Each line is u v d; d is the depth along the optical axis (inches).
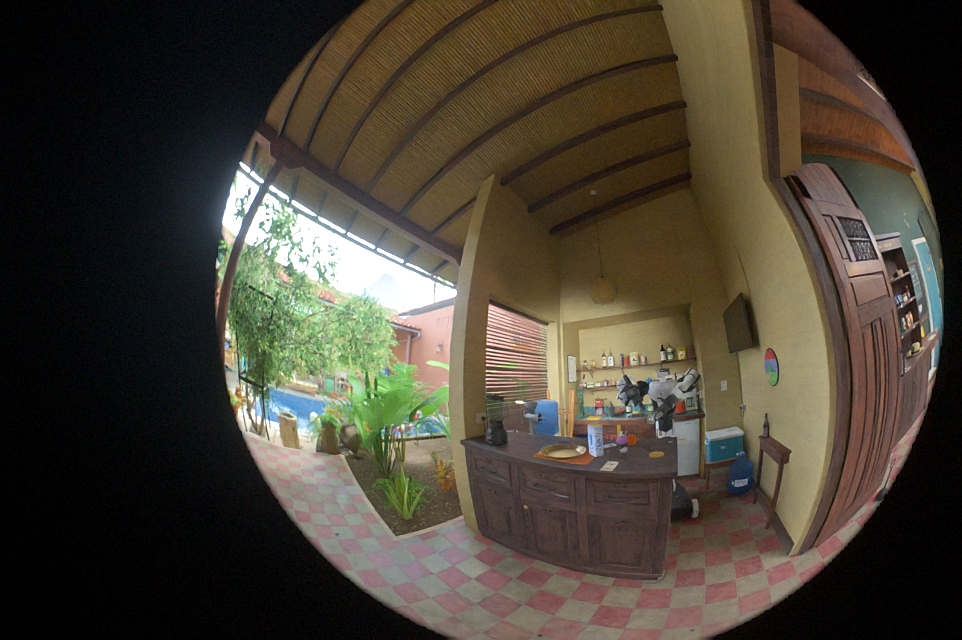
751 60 17.16
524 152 85.41
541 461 42.31
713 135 58.03
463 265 76.33
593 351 142.69
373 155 55.63
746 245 62.82
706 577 14.87
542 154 87.78
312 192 46.10
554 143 84.56
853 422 14.19
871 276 20.51
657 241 121.41
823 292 27.06
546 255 128.09
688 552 27.90
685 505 47.79
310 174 35.03
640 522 29.74
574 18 33.36
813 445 21.97
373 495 37.56
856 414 14.10
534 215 121.68
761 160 36.51
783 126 27.39
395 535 22.91
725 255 89.51
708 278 103.88
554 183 106.00
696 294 104.34
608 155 95.79
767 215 43.05
